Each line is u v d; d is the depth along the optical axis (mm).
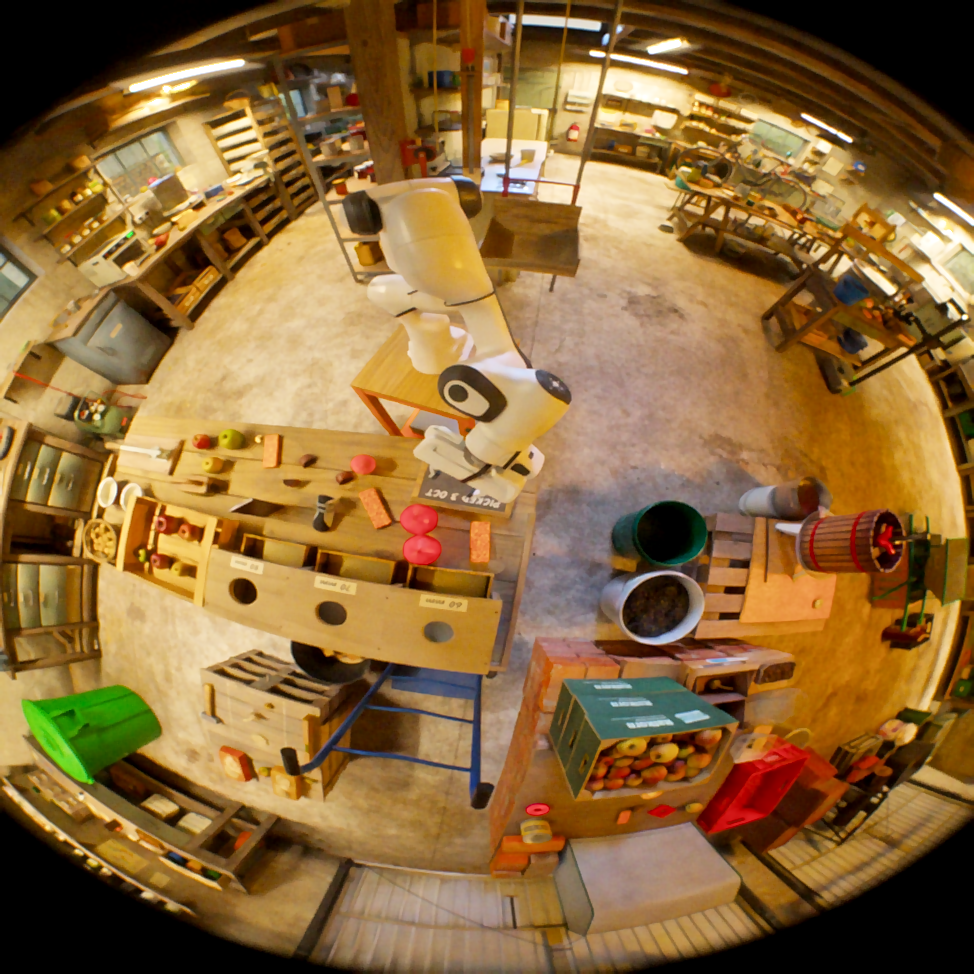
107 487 822
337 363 1889
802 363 2030
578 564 1601
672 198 2827
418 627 644
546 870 498
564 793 782
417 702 1380
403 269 379
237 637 1429
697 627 1265
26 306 722
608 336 1984
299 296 2071
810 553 1120
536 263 1406
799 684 1361
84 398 1229
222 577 653
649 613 1272
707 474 1743
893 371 2143
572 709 860
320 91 1342
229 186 1669
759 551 1344
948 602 883
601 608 1525
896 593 1314
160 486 857
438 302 680
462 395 473
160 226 1365
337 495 868
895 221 1561
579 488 1706
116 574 1466
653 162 3086
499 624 784
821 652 1421
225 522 772
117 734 761
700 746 603
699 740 567
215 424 921
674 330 2030
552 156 3195
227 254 2041
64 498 1184
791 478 1751
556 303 2056
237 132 1183
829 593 1275
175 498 849
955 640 1282
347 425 1776
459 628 646
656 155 2832
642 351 1960
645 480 1725
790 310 1855
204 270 1933
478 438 532
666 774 571
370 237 1632
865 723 1158
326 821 1014
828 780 724
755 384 1934
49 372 1160
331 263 2187
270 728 925
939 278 1580
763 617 1253
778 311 1944
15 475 814
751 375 1955
